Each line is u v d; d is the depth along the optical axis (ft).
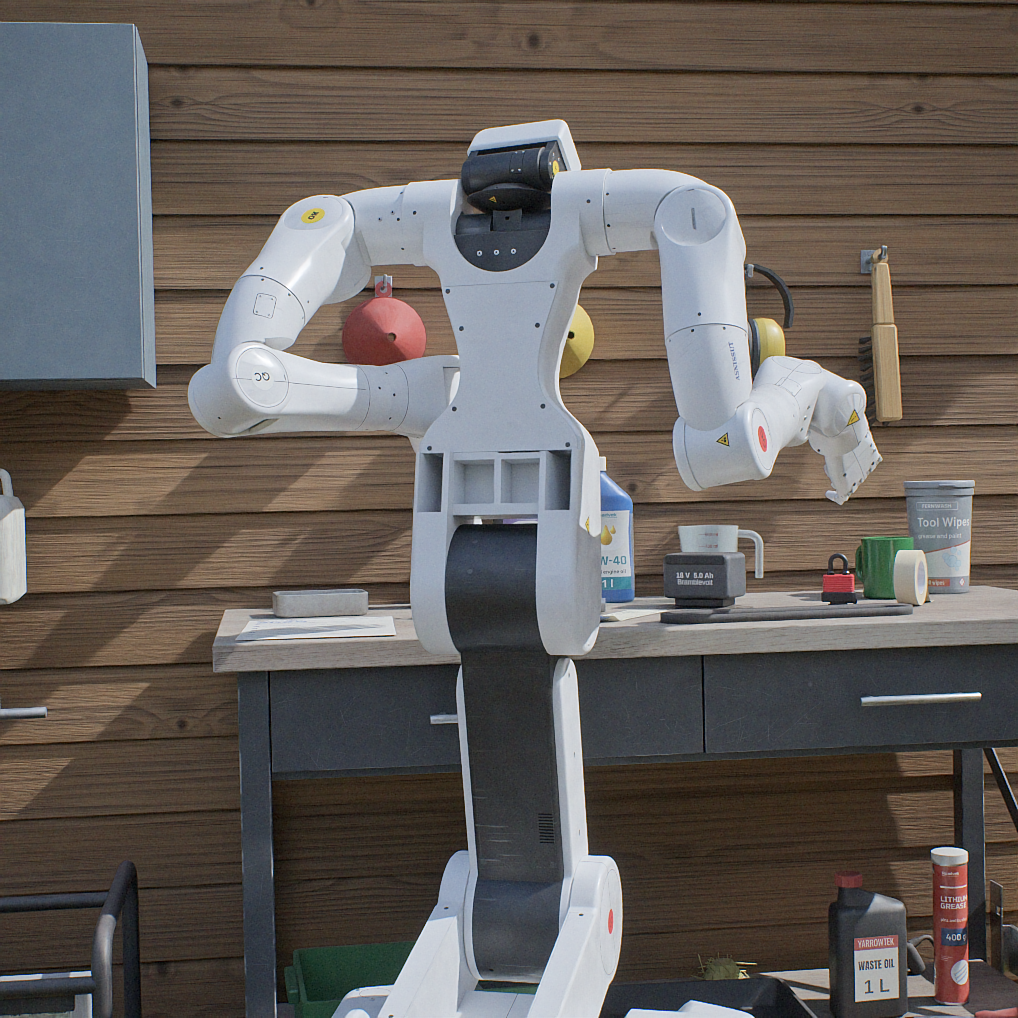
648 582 9.415
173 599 9.057
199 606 9.073
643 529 9.394
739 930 9.526
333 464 9.155
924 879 9.648
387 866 9.225
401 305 9.067
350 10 9.129
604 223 6.534
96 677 9.009
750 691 7.546
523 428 6.506
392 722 7.330
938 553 9.049
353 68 9.177
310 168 9.113
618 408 9.361
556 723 6.584
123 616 9.018
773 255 9.467
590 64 9.301
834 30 9.494
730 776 9.478
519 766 6.634
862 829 9.591
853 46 9.507
